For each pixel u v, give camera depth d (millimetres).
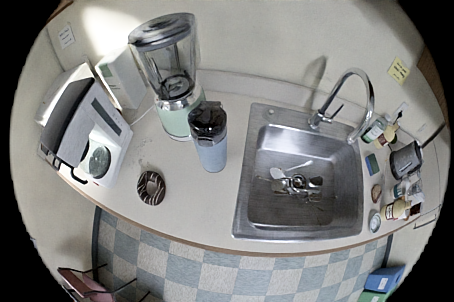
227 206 470
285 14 332
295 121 613
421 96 264
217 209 465
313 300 802
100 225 1111
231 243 417
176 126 458
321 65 460
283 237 422
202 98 450
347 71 334
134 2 297
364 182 496
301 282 950
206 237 424
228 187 497
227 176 513
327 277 931
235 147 559
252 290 947
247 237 423
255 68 554
